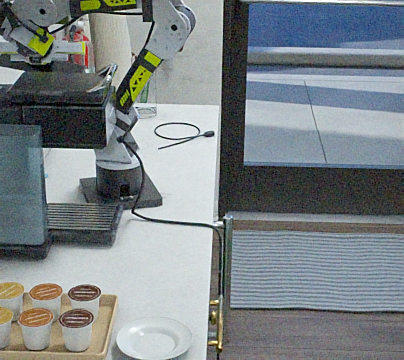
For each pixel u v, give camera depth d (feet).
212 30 10.798
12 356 3.788
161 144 6.382
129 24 10.800
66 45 5.466
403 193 11.882
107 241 4.828
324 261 10.744
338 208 12.008
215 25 10.770
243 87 11.330
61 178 5.756
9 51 5.432
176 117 6.961
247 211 12.086
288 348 9.001
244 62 11.190
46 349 3.895
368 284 10.224
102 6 4.914
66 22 5.481
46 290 4.096
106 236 4.815
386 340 9.167
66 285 4.447
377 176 11.790
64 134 4.569
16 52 5.469
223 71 11.046
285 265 10.634
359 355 8.903
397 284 10.240
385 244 11.200
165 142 6.423
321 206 12.004
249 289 10.076
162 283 4.480
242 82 11.302
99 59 9.356
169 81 11.090
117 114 5.184
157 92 11.156
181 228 5.083
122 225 5.109
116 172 5.280
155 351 3.884
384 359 8.843
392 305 9.774
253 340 9.130
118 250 4.814
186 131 6.654
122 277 4.533
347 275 10.423
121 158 5.280
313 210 12.033
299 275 10.404
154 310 4.234
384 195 11.904
